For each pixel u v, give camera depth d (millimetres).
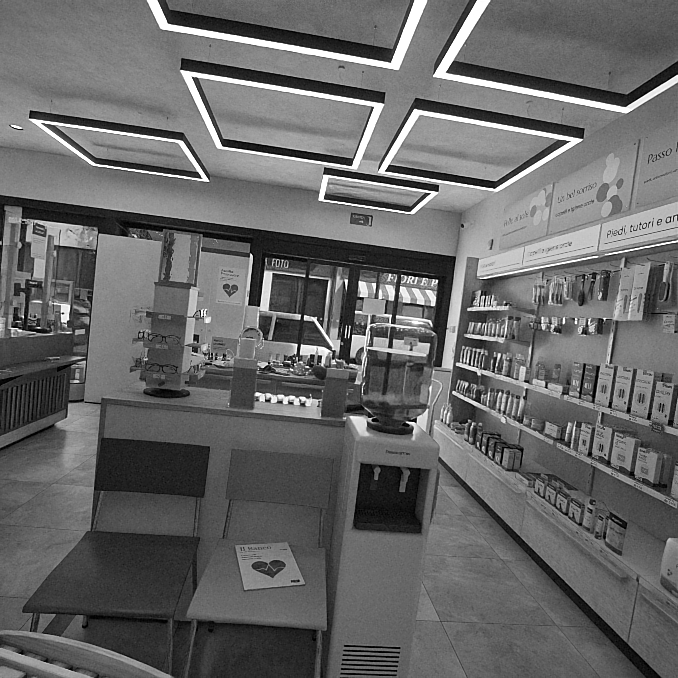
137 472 1730
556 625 2137
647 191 2652
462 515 3326
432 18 2264
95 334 5234
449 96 3007
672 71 2184
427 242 5893
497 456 3319
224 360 3344
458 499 3640
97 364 5259
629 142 2868
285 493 1786
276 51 2722
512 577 2531
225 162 4976
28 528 2428
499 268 4134
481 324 4445
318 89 2780
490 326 4092
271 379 3292
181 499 1812
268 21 2443
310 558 1684
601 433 2440
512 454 3172
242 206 5636
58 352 4051
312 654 1774
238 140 4269
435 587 2345
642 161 2719
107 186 5465
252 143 3959
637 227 2452
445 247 5921
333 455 1860
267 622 1321
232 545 1704
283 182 5487
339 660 1564
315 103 3339
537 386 3095
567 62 2480
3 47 3017
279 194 5670
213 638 1795
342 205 5755
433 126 3485
